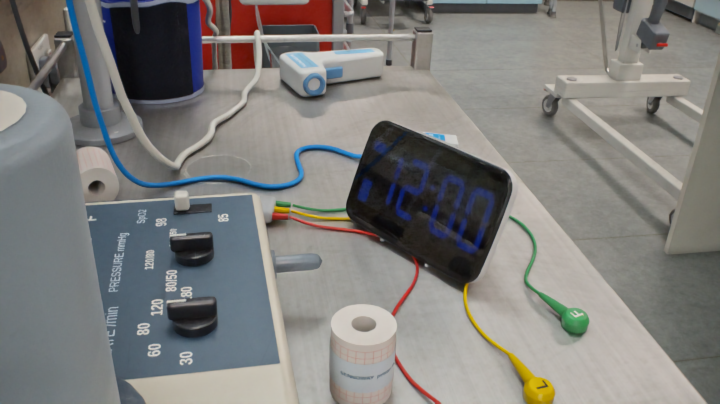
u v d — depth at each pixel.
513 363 0.450
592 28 4.837
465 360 0.459
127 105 0.575
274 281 0.430
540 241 0.598
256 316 0.393
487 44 4.344
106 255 0.442
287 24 1.754
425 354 0.463
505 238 0.600
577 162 2.812
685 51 4.409
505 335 0.484
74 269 0.244
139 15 0.798
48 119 0.229
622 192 2.588
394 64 3.895
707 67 4.110
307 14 1.750
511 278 0.546
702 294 2.017
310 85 0.884
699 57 4.298
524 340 0.480
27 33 1.062
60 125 0.231
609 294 0.531
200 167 0.702
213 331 0.380
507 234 0.606
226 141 0.761
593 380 0.446
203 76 0.954
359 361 0.399
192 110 0.840
